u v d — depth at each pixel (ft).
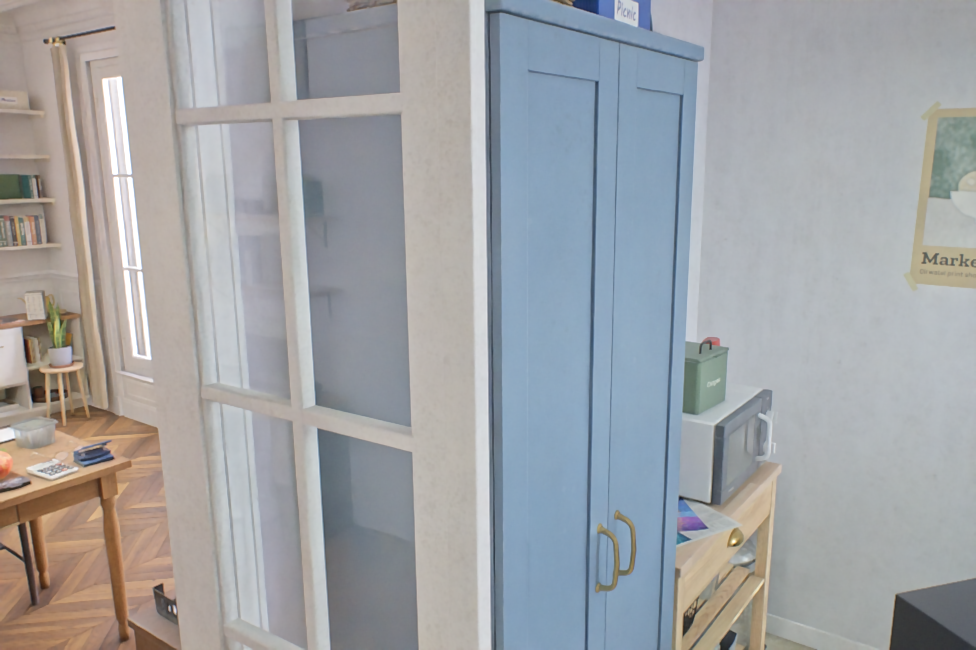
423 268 2.896
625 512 5.360
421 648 3.281
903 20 8.109
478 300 2.759
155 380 4.331
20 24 18.588
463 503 2.941
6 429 10.773
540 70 3.843
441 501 3.061
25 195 19.202
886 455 8.974
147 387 18.411
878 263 8.662
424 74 2.732
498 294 3.816
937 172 8.169
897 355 8.716
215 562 4.066
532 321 4.107
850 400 9.100
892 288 8.624
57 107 18.586
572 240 4.341
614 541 4.924
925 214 8.303
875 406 8.949
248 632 4.059
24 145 19.390
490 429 3.992
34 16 18.106
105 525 9.753
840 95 8.585
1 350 18.161
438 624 3.197
